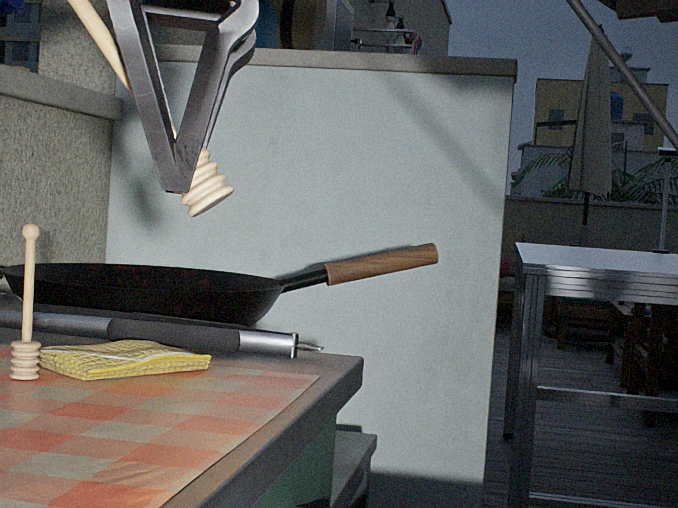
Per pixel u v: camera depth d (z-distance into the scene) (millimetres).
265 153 1760
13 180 1471
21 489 460
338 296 1745
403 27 5009
